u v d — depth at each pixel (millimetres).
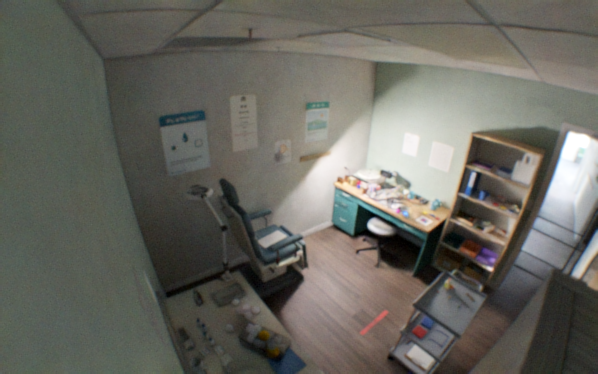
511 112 2070
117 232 754
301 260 2834
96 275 356
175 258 2551
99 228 496
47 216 224
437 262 2924
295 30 1100
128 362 324
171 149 2135
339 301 2613
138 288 787
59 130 333
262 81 2410
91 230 418
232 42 1567
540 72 1190
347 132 3405
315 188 3438
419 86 2851
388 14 670
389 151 3507
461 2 439
